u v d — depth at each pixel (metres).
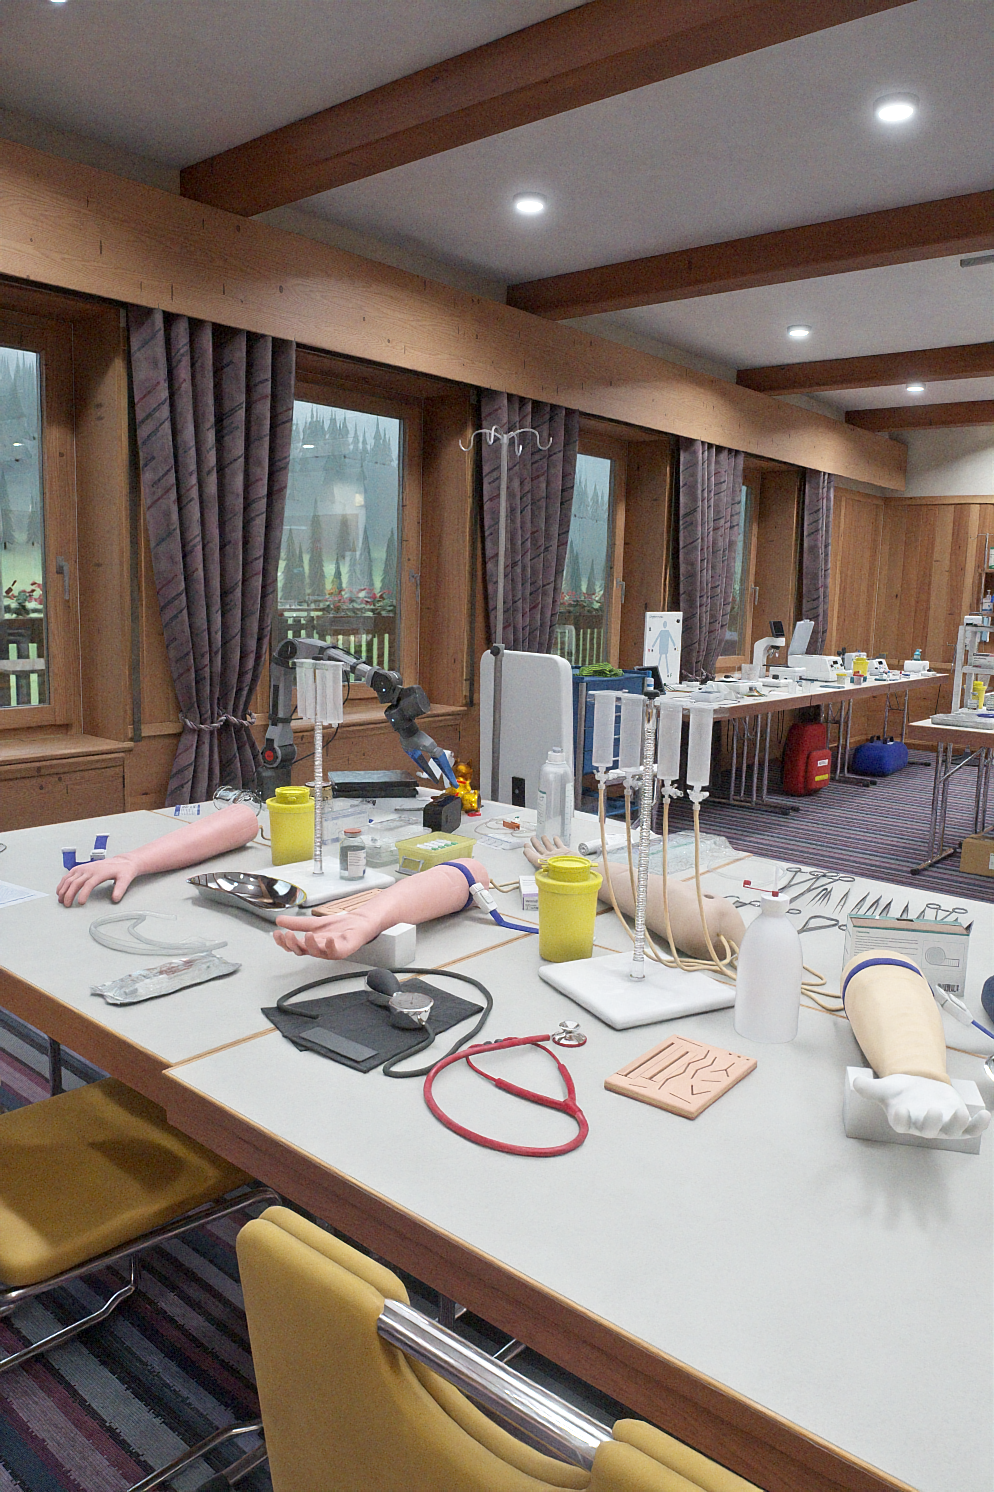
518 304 5.099
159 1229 1.465
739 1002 1.406
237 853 2.276
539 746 3.750
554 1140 1.132
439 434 5.168
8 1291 1.322
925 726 4.877
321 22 2.716
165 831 2.452
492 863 2.256
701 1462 0.452
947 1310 0.869
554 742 3.687
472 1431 0.549
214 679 3.952
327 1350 0.585
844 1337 0.836
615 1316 0.856
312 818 2.181
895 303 5.214
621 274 4.708
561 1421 0.484
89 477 3.837
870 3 2.263
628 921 1.888
